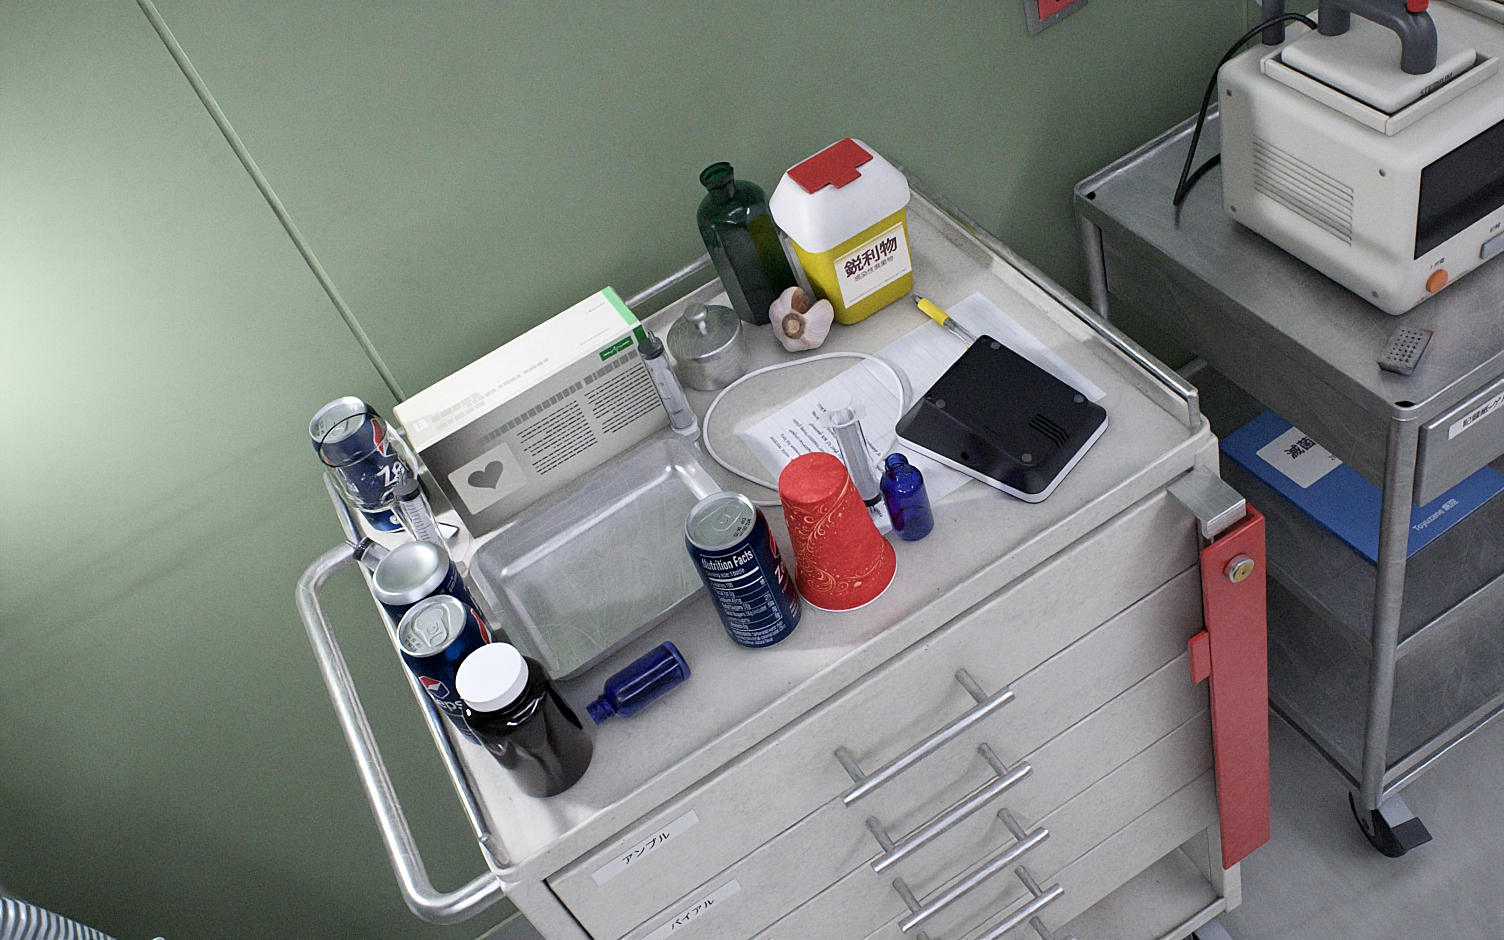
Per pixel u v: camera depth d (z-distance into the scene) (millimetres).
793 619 1018
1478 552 1476
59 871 1432
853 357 1215
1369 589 1481
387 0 1089
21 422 1143
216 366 1196
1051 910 1376
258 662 1400
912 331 1216
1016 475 1046
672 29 1219
